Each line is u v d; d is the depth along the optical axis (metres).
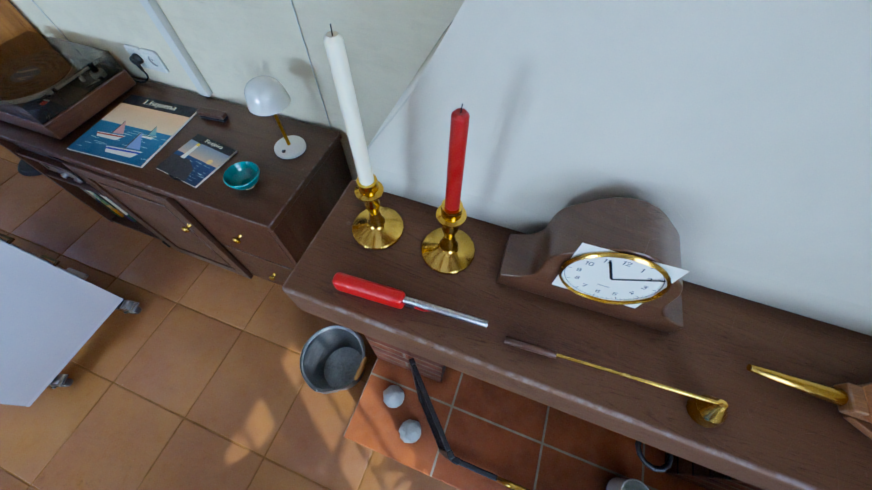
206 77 1.262
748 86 0.314
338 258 0.559
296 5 0.893
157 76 1.365
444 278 0.539
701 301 0.517
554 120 0.403
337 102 1.126
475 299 0.520
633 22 0.308
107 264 1.801
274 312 1.658
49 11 1.276
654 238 0.380
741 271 0.476
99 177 1.169
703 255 0.478
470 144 0.473
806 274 0.443
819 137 0.324
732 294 0.521
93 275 1.767
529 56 0.361
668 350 0.479
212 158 1.143
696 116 0.347
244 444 1.367
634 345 0.483
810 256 0.421
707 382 0.456
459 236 0.565
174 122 1.239
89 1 1.156
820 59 0.283
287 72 1.097
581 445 1.052
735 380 0.458
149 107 1.285
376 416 1.097
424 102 0.448
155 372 1.514
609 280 0.427
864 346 0.480
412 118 0.474
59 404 1.448
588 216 0.420
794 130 0.327
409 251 0.565
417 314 0.508
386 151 0.543
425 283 0.535
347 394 1.463
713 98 0.330
